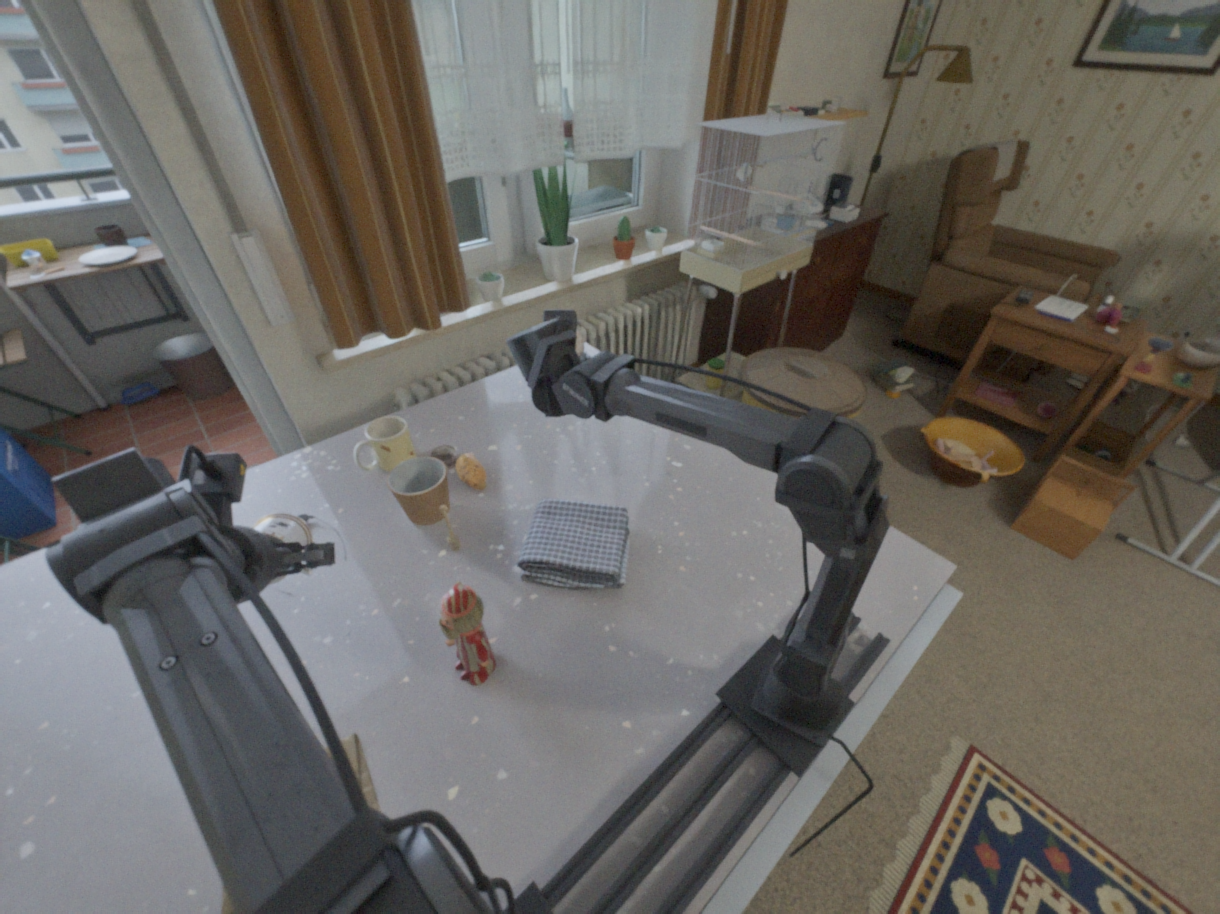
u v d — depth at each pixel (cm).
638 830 59.2
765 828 59.9
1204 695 150.2
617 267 196.6
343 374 148.6
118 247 208.9
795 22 202.1
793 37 205.6
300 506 97.2
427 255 135.6
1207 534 199.7
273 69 96.3
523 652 75.7
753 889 55.6
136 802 60.1
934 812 126.0
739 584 85.8
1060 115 266.7
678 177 217.4
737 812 59.1
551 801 61.2
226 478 42.9
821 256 232.6
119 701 68.9
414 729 67.1
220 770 22.0
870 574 88.0
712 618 80.8
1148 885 115.3
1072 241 277.6
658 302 212.3
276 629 25.2
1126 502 212.7
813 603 52.5
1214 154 235.1
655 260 206.3
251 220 115.8
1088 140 263.2
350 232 120.3
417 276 129.0
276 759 22.4
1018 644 161.7
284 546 50.9
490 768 63.8
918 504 209.0
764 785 61.3
